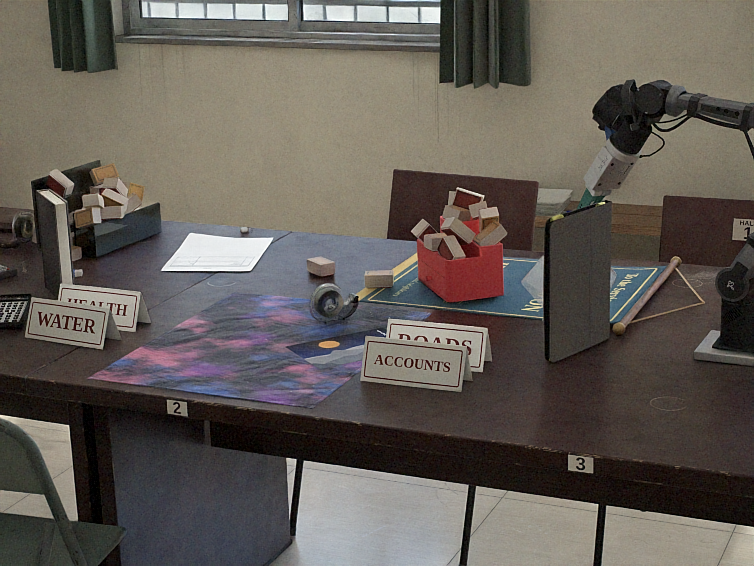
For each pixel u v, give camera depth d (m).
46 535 2.541
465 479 3.037
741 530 3.721
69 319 2.902
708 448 2.324
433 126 5.478
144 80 5.915
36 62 6.096
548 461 2.347
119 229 3.550
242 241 3.603
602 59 5.160
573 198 5.338
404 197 3.937
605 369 2.678
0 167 6.312
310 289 3.206
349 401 2.562
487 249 3.060
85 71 6.013
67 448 4.351
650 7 5.046
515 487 2.997
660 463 2.276
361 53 5.513
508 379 2.644
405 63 5.454
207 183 5.928
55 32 5.904
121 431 2.956
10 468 2.467
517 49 5.175
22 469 2.460
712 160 5.103
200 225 3.768
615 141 2.764
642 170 5.210
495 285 3.085
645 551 3.628
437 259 3.094
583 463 2.324
